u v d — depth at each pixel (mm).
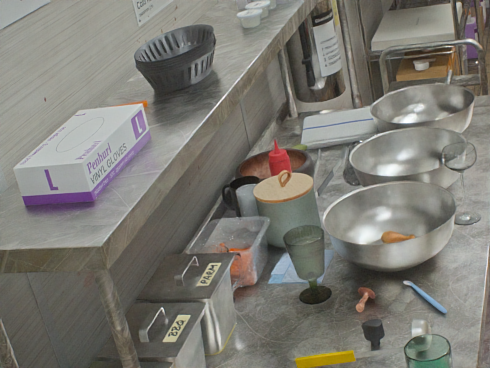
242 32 2115
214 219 2357
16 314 1553
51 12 1721
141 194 1356
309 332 1834
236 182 2380
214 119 1649
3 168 1544
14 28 1598
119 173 1453
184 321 1674
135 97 1816
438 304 1807
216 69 1878
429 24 4328
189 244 2215
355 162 2350
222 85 1768
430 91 2695
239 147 2667
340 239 1931
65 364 1687
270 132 2843
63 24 1761
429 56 4449
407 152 2430
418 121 2695
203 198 2385
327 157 2632
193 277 1821
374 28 4706
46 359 1632
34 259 1269
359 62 4303
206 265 1856
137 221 1333
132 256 1982
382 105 2673
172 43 1938
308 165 2433
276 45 2032
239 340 1860
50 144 1451
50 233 1294
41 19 1685
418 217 2117
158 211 2121
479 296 1822
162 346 1612
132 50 2041
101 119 1514
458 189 2275
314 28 3002
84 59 1833
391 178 2175
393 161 2427
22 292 1575
